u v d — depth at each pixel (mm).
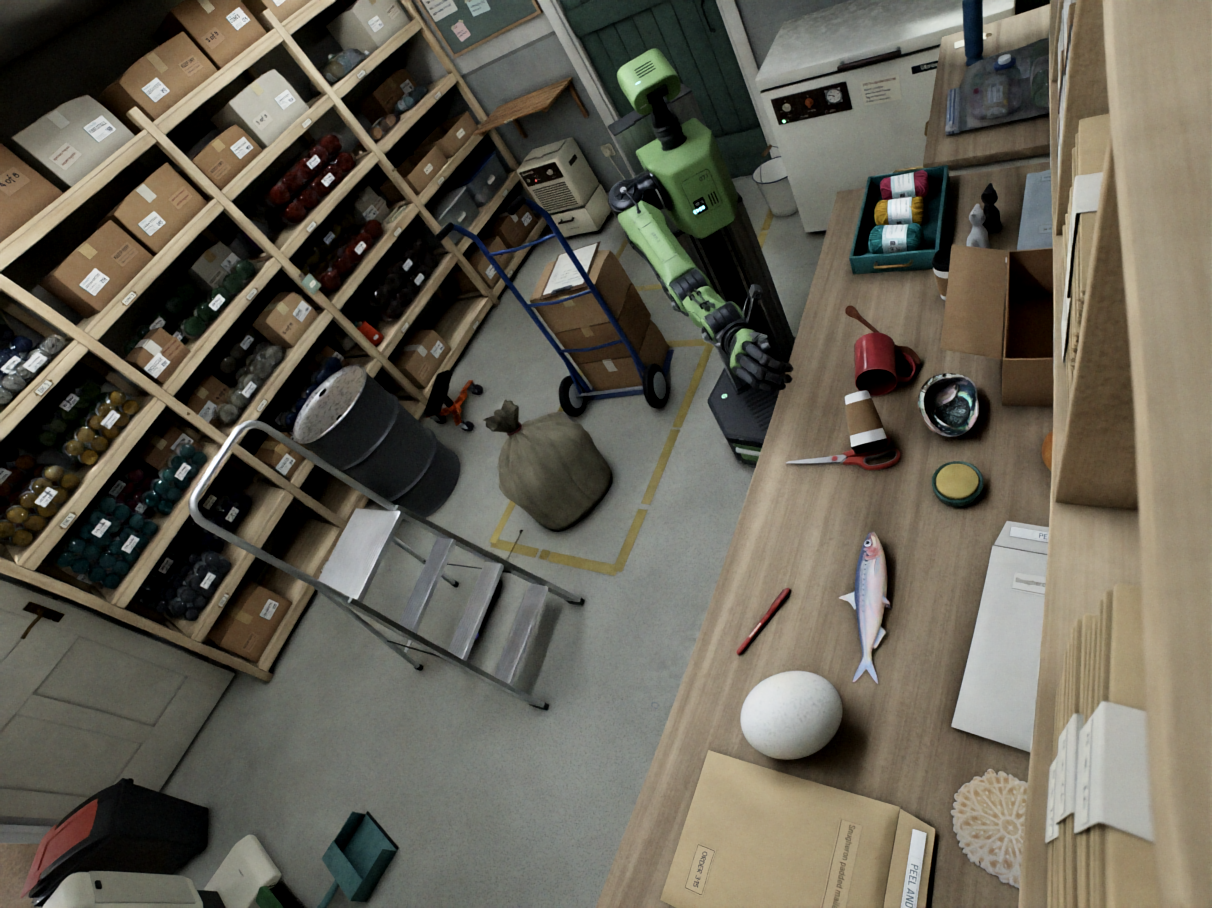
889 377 1141
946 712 776
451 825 1987
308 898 2062
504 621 2436
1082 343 341
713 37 2912
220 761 2749
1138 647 241
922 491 986
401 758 2261
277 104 2796
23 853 3085
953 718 758
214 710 3011
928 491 981
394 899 1907
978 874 655
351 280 3195
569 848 1756
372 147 3212
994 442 968
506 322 3885
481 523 2856
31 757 2428
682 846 824
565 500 2446
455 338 3884
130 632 2674
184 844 2368
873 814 733
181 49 2441
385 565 3022
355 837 2128
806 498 1093
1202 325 160
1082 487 445
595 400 2985
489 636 2426
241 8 2606
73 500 2223
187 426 2949
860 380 1159
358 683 2618
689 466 2453
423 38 3527
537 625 2345
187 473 2614
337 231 3350
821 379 1237
